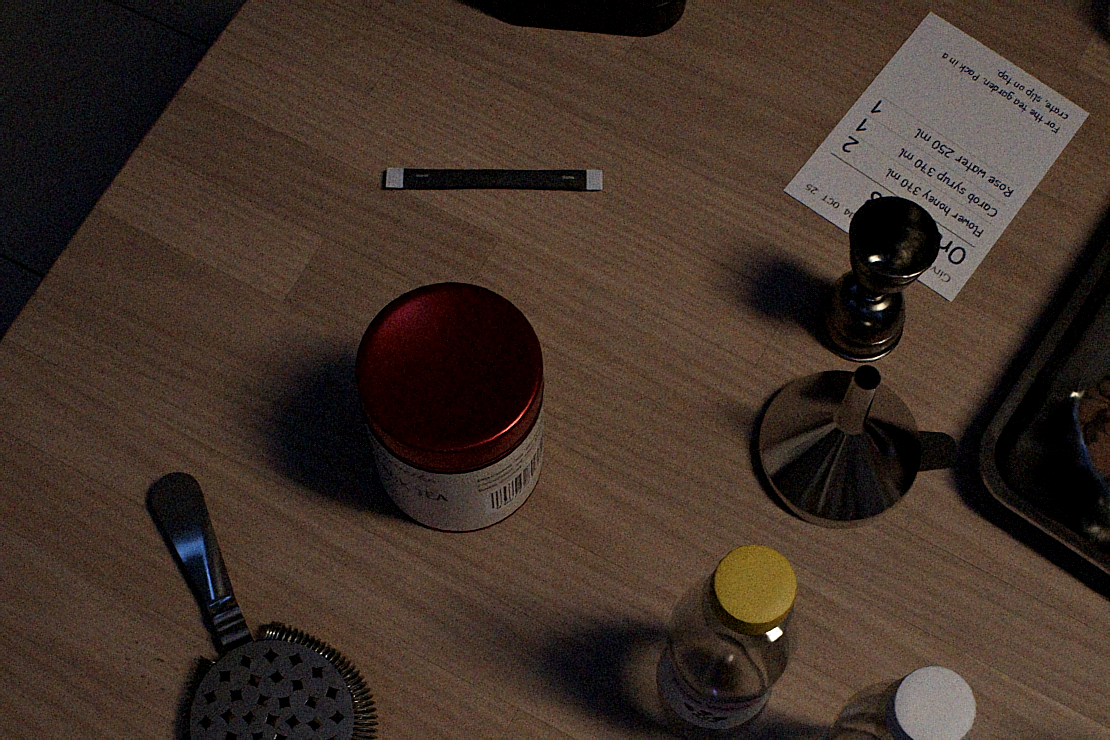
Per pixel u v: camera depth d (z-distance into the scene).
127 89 1.838
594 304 0.856
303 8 0.896
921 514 0.836
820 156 0.885
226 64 0.884
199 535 0.804
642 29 0.893
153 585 0.806
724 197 0.877
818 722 0.805
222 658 0.782
